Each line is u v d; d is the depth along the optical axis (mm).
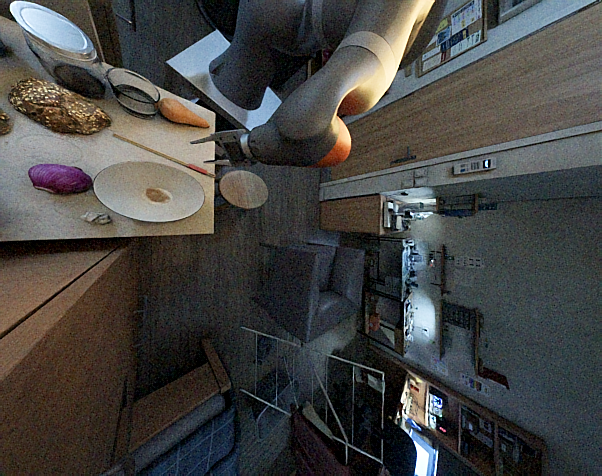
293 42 498
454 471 2113
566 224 1708
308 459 755
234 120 739
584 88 807
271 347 1459
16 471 81
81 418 158
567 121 840
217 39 668
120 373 370
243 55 547
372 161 1581
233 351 1298
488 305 2096
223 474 709
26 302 139
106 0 277
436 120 1228
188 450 638
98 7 462
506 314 1989
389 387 2897
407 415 2483
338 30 377
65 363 126
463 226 2272
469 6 1096
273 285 1182
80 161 344
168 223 449
